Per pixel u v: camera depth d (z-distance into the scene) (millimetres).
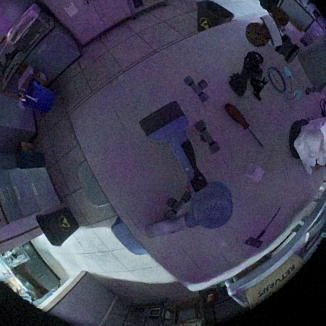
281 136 215
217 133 257
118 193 278
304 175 166
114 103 314
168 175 264
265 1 488
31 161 1003
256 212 199
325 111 144
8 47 779
